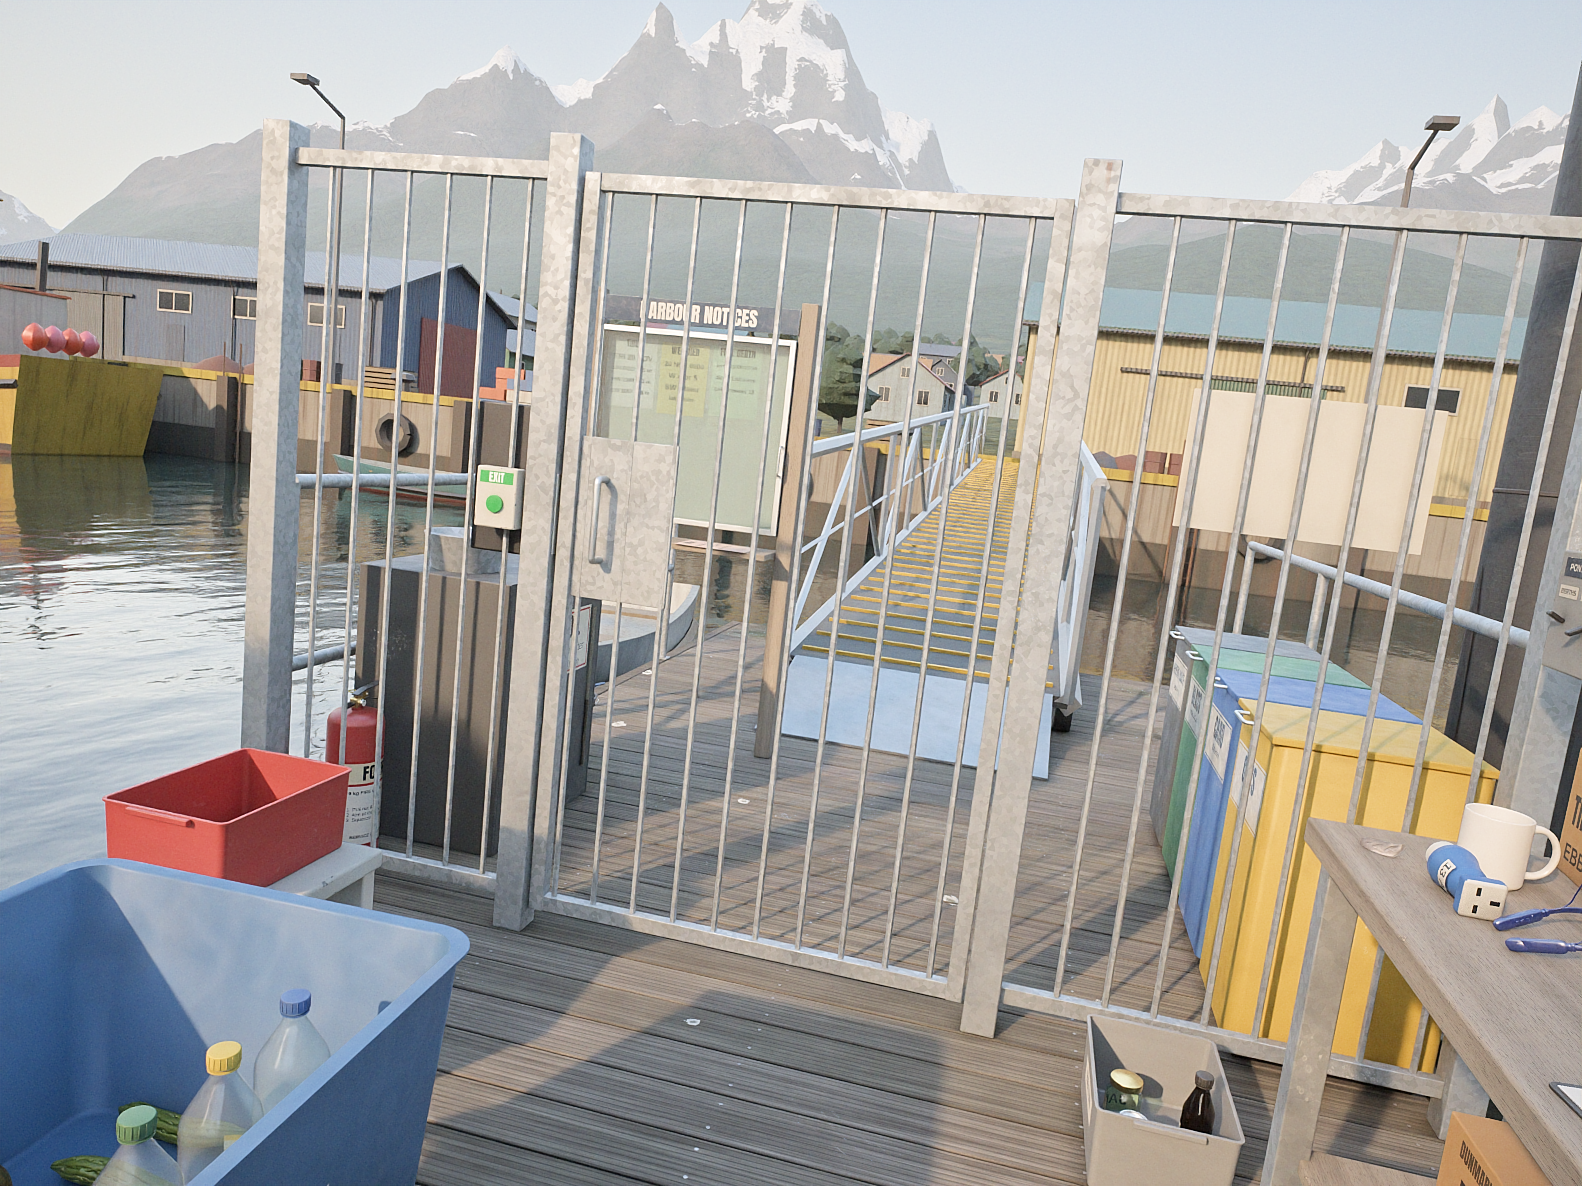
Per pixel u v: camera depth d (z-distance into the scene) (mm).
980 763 2450
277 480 2779
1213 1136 1934
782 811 3887
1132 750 5332
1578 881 1460
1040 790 4491
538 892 2756
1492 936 1254
